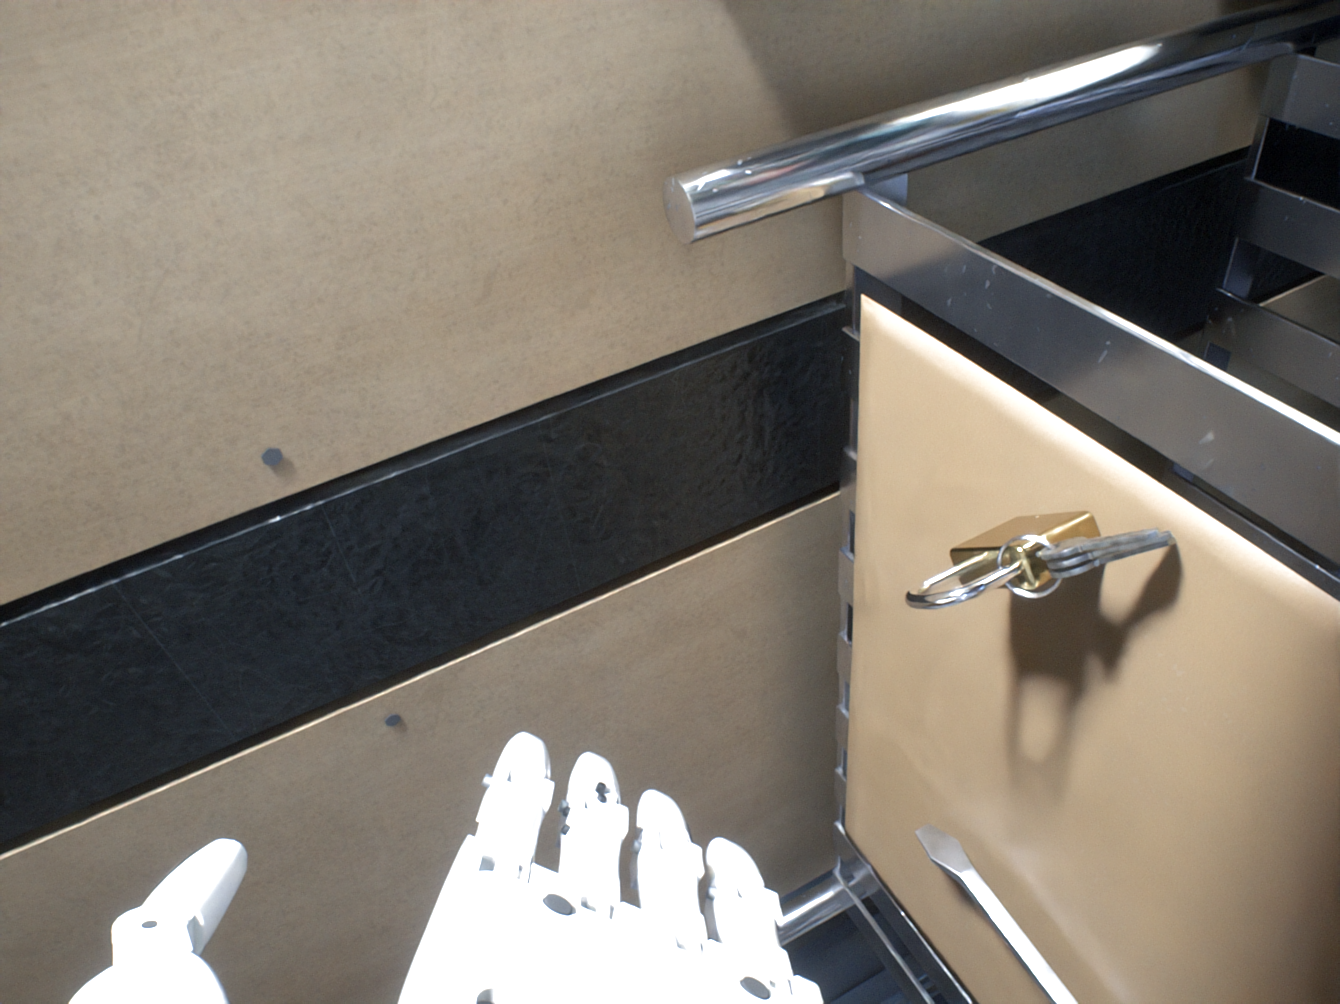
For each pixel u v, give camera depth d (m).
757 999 0.170
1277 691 0.259
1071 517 0.302
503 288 0.361
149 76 0.272
